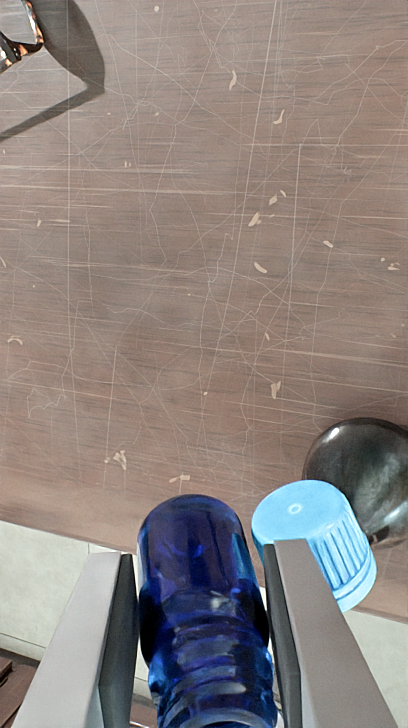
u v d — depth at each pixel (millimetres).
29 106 425
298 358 404
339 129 357
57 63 409
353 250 373
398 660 1468
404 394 385
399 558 416
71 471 499
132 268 430
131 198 416
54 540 1768
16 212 452
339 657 90
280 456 428
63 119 419
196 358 431
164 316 431
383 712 81
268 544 121
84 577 114
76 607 106
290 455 425
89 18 393
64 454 497
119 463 479
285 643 96
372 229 366
